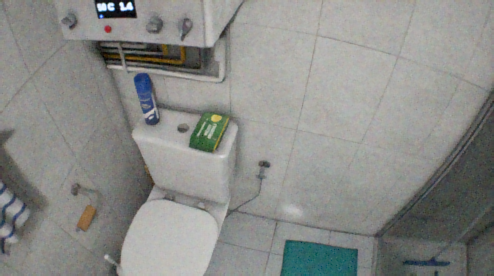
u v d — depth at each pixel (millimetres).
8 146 609
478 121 714
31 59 633
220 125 1010
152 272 1021
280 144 1139
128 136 1320
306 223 1606
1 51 510
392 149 986
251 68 899
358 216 1412
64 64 784
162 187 1307
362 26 679
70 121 883
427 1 545
